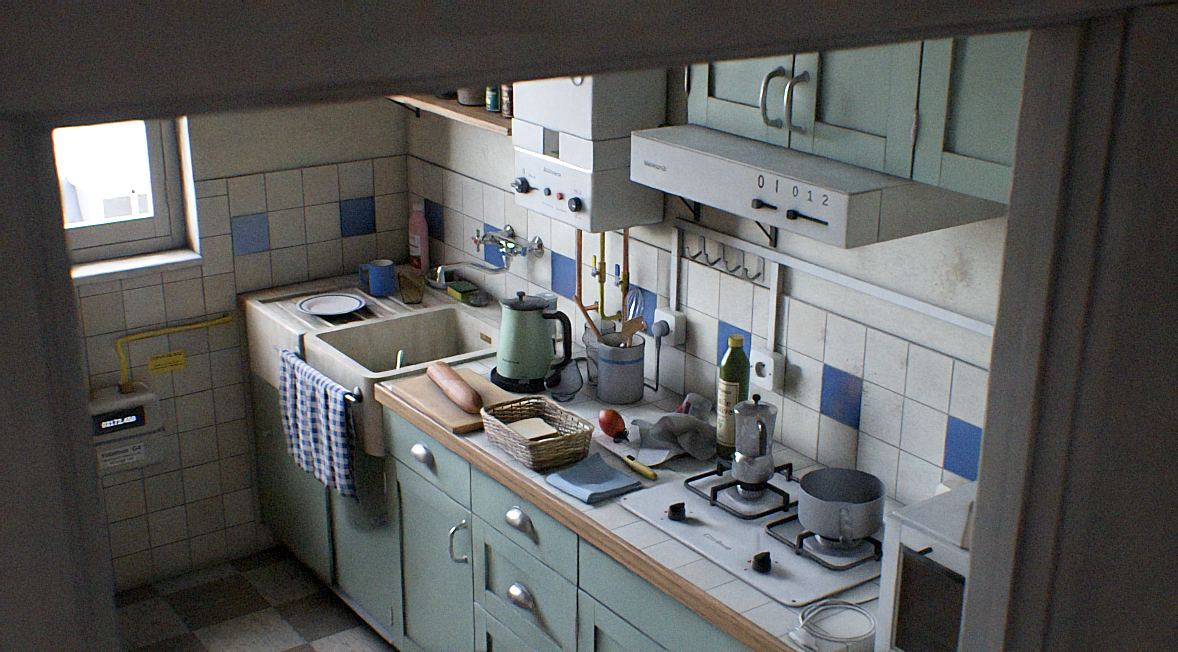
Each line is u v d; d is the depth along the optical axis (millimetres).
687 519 2930
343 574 4167
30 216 775
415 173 4502
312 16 821
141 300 4151
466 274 4364
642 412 3487
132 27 763
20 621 823
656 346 3535
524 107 3512
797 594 2648
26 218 774
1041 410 1451
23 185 768
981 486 1537
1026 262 1429
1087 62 1327
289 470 4310
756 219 2535
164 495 4375
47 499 815
